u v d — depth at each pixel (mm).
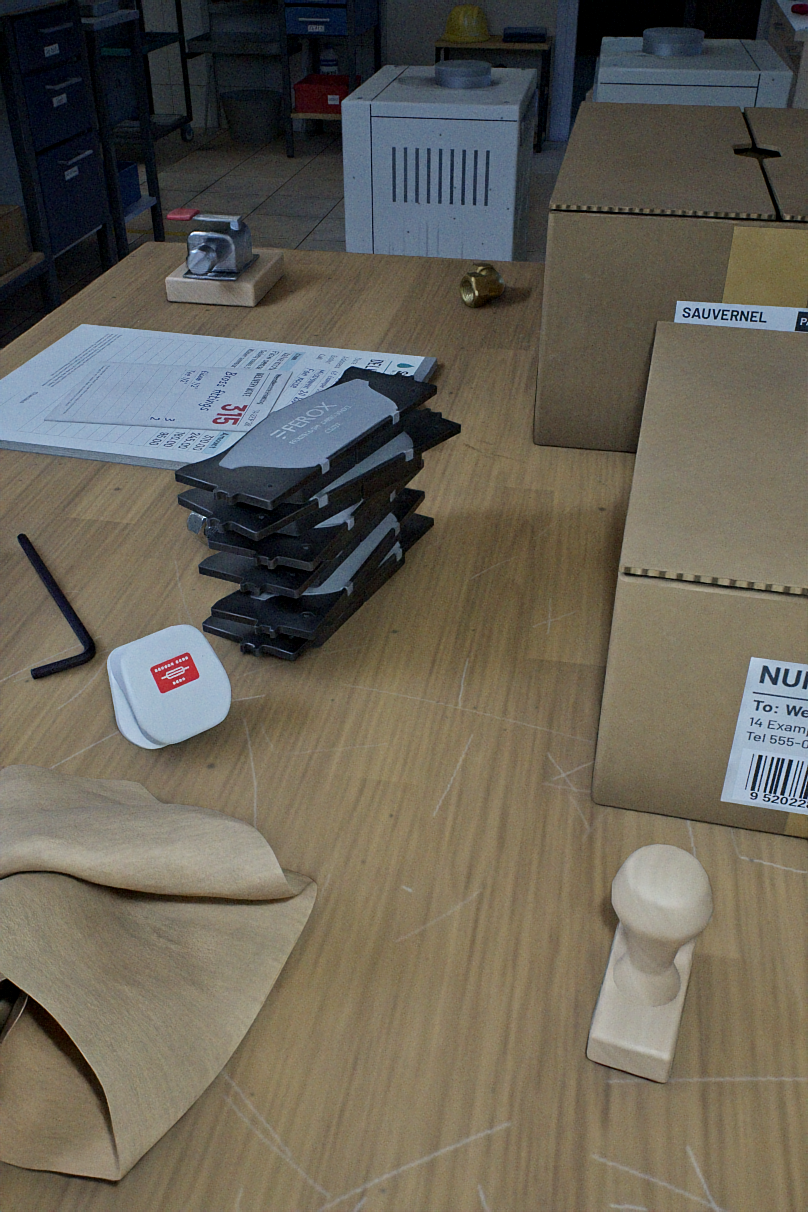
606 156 744
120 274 1030
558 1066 353
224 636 527
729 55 1857
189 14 5419
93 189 3442
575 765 470
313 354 843
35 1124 335
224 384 791
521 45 4967
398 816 445
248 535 479
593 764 471
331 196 4532
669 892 324
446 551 616
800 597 379
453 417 765
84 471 697
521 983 379
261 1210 315
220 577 511
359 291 989
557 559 609
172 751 478
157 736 458
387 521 578
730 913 404
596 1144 331
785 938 395
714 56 1847
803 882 416
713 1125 336
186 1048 340
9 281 3036
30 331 905
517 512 653
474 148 1848
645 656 404
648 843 433
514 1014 369
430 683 517
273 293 985
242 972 380
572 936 395
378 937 395
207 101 5521
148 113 3753
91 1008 318
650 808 443
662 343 566
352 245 1972
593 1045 344
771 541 401
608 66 1758
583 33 8115
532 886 415
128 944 374
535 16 5154
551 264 660
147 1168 325
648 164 725
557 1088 346
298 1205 316
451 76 1932
